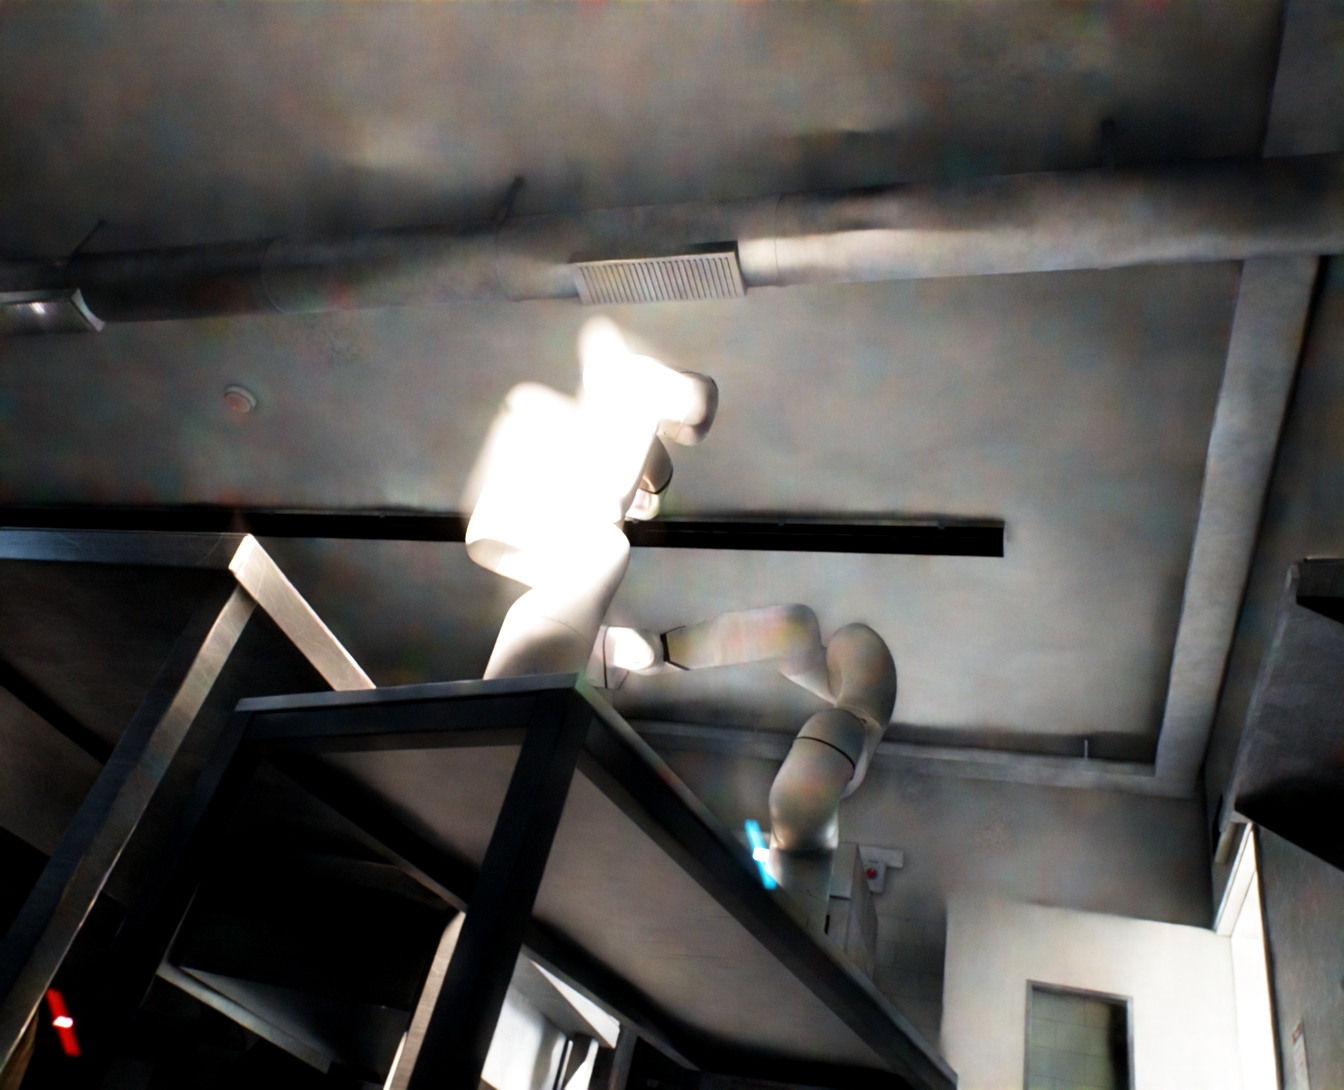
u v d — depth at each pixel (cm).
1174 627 387.2
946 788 475.6
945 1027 401.6
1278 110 223.4
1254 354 270.1
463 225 297.2
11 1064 118.2
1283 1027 289.7
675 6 254.8
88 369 420.0
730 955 124.0
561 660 107.6
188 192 336.4
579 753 82.4
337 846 173.1
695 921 117.8
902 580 403.0
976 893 444.0
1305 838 212.2
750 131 275.3
